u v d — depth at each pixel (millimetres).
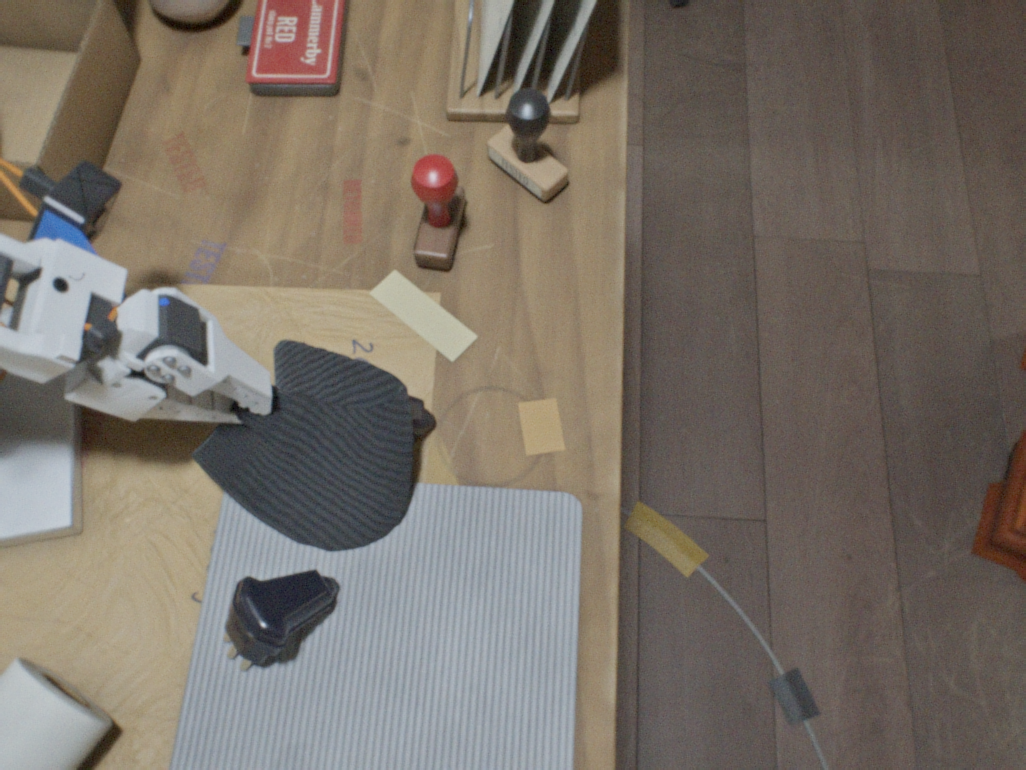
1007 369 1567
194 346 474
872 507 1471
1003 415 1534
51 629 549
